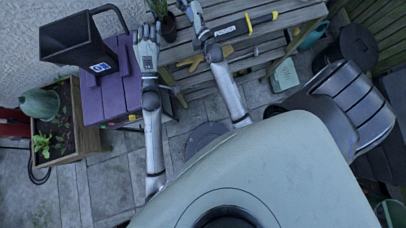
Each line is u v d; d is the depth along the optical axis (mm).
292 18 660
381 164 754
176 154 1412
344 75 170
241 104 519
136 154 1413
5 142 1430
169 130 1446
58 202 1348
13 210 1334
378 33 1162
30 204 1344
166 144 1427
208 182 114
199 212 111
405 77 672
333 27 1543
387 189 1238
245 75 1240
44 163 1014
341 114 158
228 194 113
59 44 558
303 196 112
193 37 647
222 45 643
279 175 114
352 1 1315
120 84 742
